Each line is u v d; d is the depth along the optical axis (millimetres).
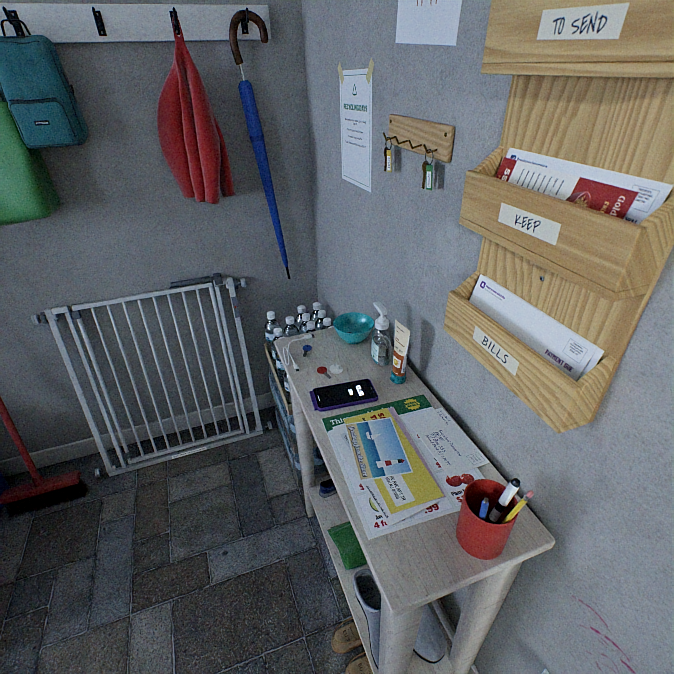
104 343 1572
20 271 1397
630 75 377
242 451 1859
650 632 559
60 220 1360
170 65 1248
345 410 931
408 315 1043
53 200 1255
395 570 638
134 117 1284
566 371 567
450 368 905
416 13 751
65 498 1650
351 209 1253
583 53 414
